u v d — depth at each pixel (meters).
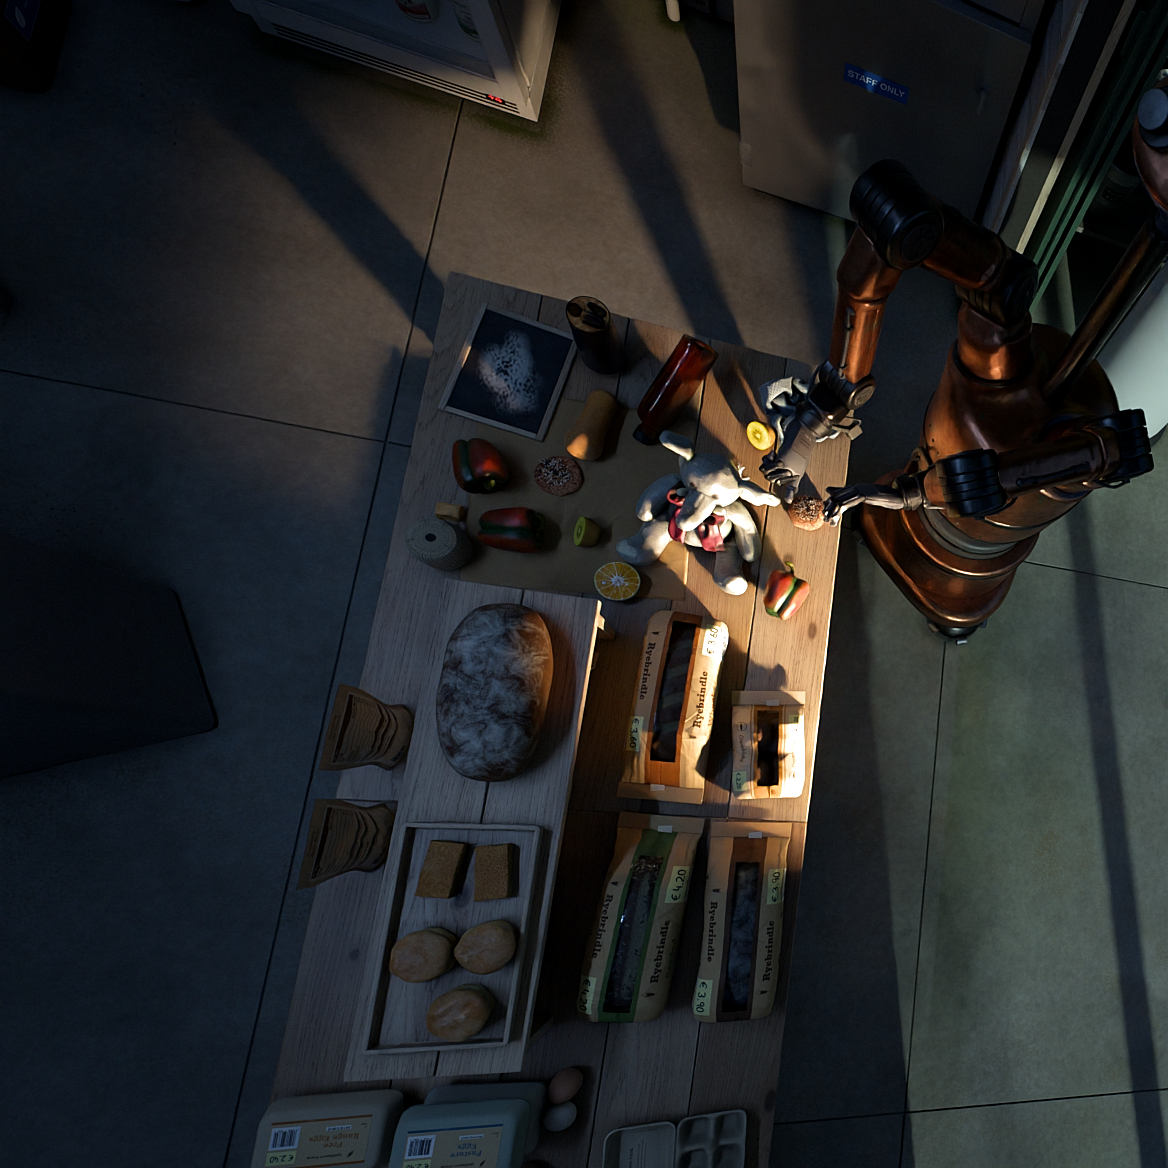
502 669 1.009
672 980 1.274
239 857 1.688
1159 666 2.652
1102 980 2.418
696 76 2.311
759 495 1.259
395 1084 1.123
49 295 1.693
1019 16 1.740
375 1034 0.974
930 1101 2.172
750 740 1.293
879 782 2.237
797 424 1.200
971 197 2.215
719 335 2.234
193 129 1.830
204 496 1.747
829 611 1.454
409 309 1.948
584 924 1.238
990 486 1.098
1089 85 1.713
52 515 1.647
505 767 1.023
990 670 2.414
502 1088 1.132
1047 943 2.365
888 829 2.229
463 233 2.018
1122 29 1.588
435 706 1.049
